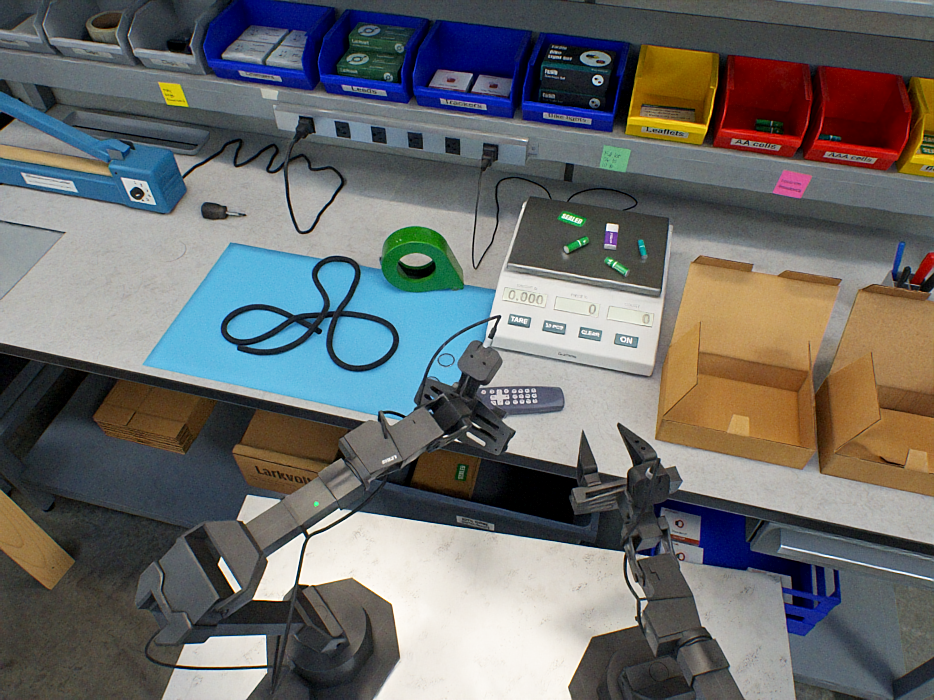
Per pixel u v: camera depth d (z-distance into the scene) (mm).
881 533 1048
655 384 1228
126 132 1725
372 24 1419
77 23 1509
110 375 1271
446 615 1146
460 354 1269
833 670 1601
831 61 1274
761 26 1259
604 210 1370
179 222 1509
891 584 1744
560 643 1118
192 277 1399
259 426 1836
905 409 1177
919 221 1472
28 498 2009
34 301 1355
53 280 1392
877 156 1199
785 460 1108
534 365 1255
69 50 1470
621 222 1346
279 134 1719
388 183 1601
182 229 1494
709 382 1224
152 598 758
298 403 1199
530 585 1179
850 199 1260
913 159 1187
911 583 1184
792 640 1644
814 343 1147
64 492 1904
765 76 1312
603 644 1108
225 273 1404
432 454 1893
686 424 1103
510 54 1403
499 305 1265
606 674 1019
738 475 1111
